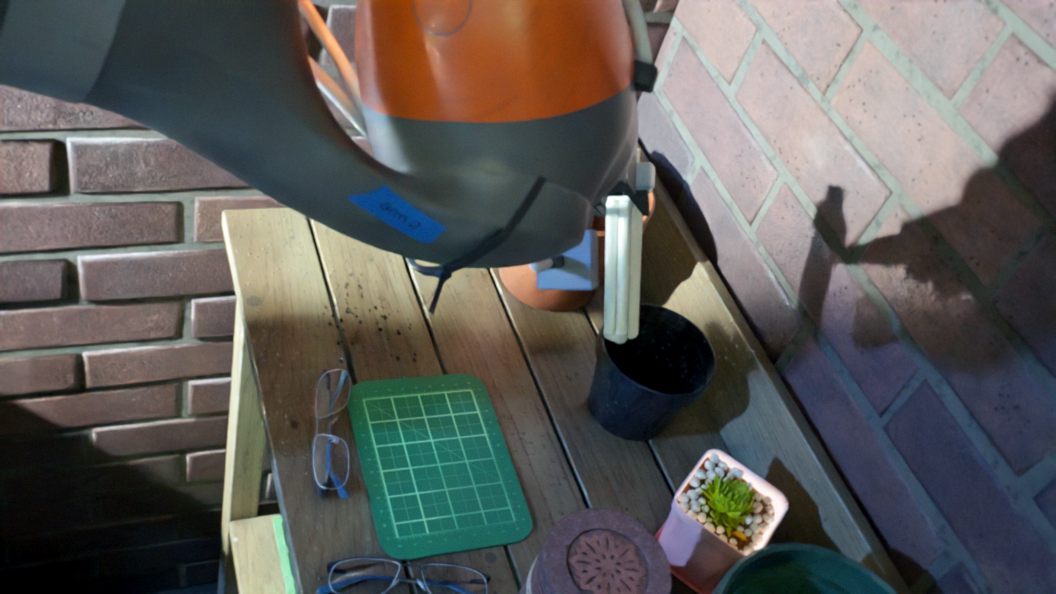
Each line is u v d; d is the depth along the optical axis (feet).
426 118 1.403
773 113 2.910
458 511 2.720
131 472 4.288
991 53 2.217
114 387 3.862
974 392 2.324
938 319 2.403
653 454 3.063
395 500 2.693
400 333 3.116
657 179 3.452
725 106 3.125
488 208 1.400
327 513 2.625
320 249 3.280
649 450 3.049
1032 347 2.166
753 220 3.051
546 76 1.360
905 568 2.569
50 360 3.627
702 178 3.270
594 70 1.401
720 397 3.146
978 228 2.279
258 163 1.306
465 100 1.372
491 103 1.368
